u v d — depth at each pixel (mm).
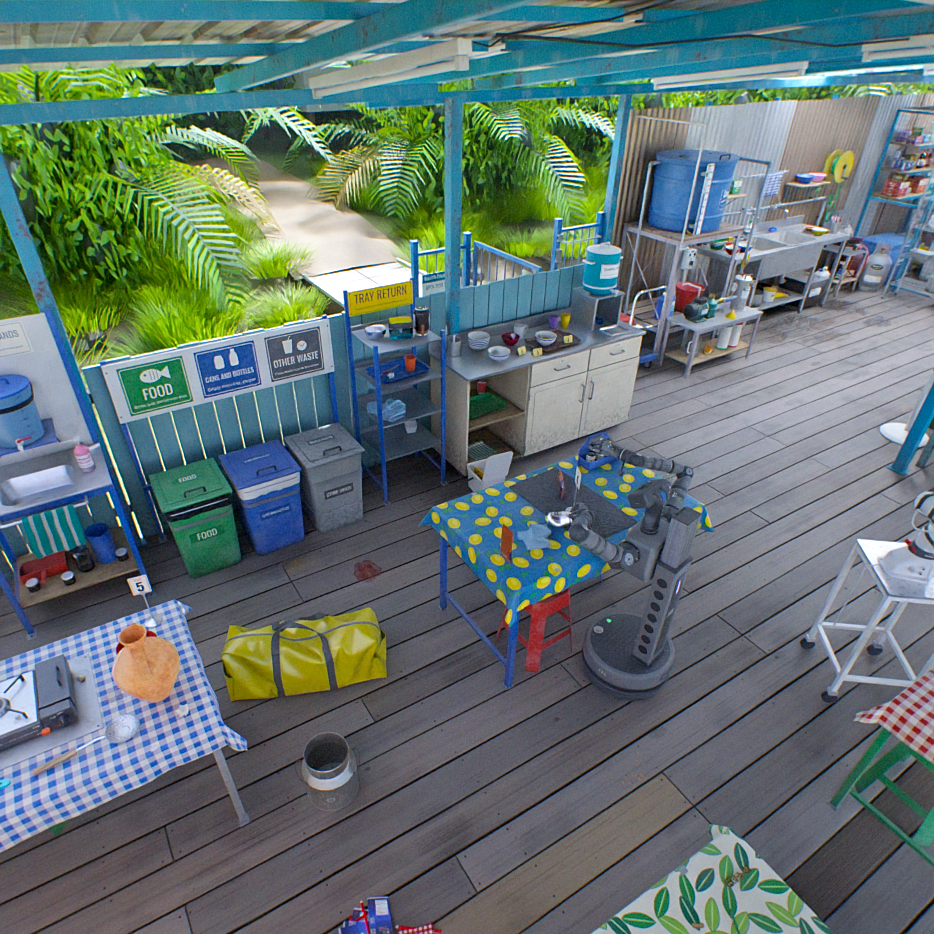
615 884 2489
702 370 6272
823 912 2392
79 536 3317
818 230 7220
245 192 8847
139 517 4133
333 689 3257
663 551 2730
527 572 2882
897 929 2337
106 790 2135
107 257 7398
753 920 1733
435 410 4356
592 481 3456
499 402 4768
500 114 9829
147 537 4246
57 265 7776
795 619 3610
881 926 2347
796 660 3372
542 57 2978
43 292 3179
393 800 2779
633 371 5033
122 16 1666
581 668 3351
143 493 4061
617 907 2422
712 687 3241
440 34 2881
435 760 2931
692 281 7203
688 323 5953
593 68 4027
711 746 2972
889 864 2527
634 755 2940
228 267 8461
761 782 2821
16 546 3814
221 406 4029
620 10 2371
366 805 2761
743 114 6306
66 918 2400
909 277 7956
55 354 3324
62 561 3752
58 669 2324
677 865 2543
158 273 8006
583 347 4617
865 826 2654
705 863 1858
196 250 7046
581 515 2760
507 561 2943
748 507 4465
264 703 3189
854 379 6104
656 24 2426
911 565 2748
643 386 5992
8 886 2492
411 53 2065
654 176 5888
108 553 3698
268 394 4153
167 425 3911
